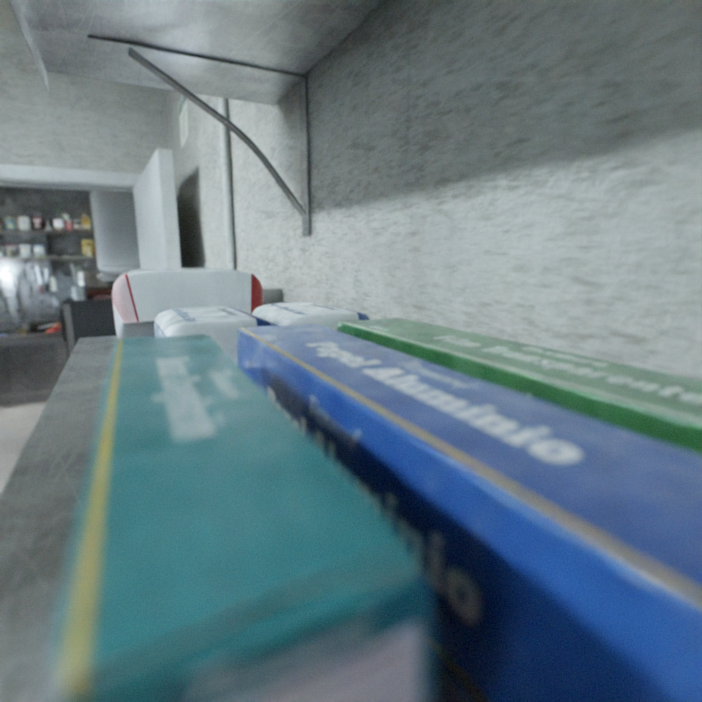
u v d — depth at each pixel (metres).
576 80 0.247
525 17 0.272
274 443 0.099
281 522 0.069
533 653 0.089
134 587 0.055
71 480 0.222
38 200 5.491
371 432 0.142
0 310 5.534
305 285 0.648
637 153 0.222
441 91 0.347
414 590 0.059
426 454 0.116
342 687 0.054
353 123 0.475
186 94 0.514
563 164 0.260
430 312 0.389
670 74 0.205
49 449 0.258
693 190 0.202
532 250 0.286
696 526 0.081
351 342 0.258
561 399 0.172
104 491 0.078
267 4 0.400
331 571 0.058
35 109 1.748
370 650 0.056
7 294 5.535
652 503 0.089
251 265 0.904
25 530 0.181
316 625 0.051
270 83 0.586
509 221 0.300
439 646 0.120
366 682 0.056
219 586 0.056
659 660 0.066
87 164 1.865
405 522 0.128
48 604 0.142
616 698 0.073
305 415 0.195
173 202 1.294
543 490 0.094
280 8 0.407
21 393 5.256
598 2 0.231
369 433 0.143
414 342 0.258
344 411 0.158
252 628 0.050
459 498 0.105
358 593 0.056
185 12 0.412
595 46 0.235
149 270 0.518
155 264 1.553
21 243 5.498
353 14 0.418
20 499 0.204
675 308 0.214
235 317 0.370
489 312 0.326
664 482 0.097
